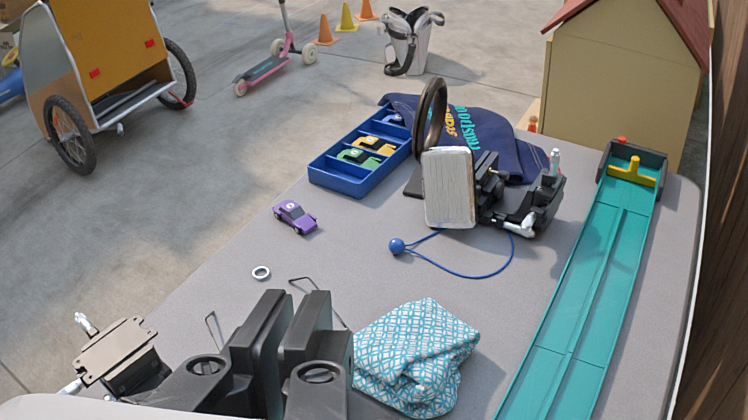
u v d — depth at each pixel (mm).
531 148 912
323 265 747
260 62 3148
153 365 492
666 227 777
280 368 131
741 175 1315
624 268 711
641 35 852
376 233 794
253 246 781
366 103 2685
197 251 1896
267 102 2743
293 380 119
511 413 553
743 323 876
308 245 779
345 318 674
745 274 981
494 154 807
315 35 3450
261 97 2791
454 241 775
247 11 3952
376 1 3969
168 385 114
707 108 2631
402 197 857
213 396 114
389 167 898
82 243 1944
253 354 131
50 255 1892
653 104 908
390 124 982
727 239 1299
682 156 2268
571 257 725
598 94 956
